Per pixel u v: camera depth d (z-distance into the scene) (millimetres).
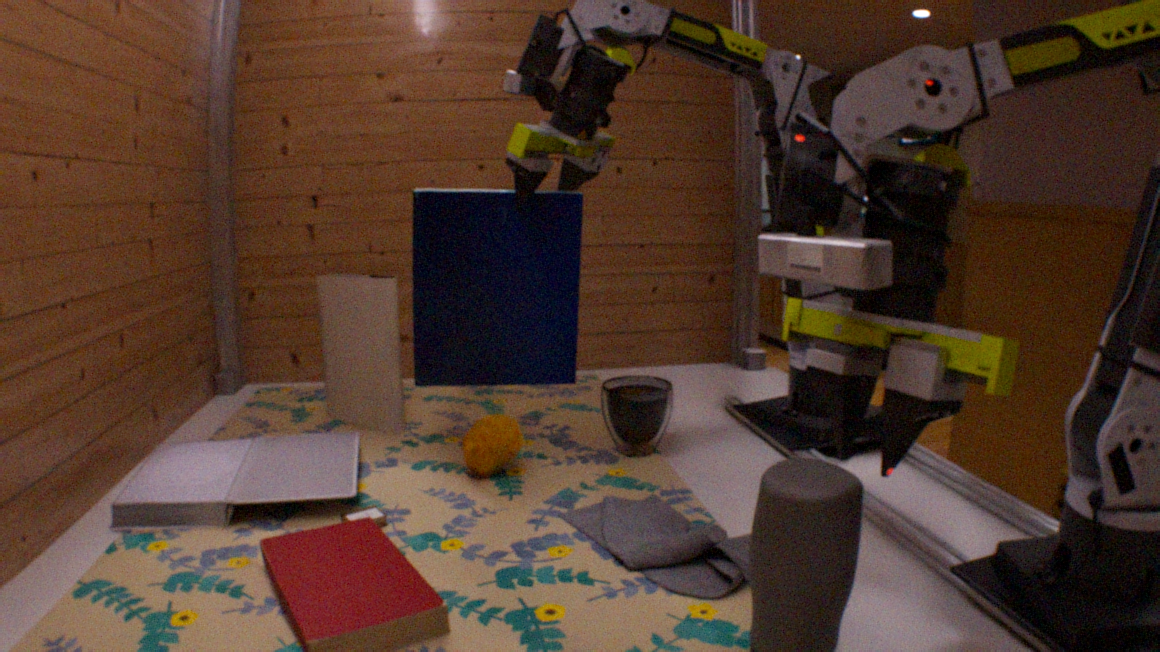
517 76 777
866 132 392
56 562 508
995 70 370
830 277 374
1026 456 1786
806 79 799
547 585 552
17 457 501
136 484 638
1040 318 1731
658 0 1220
